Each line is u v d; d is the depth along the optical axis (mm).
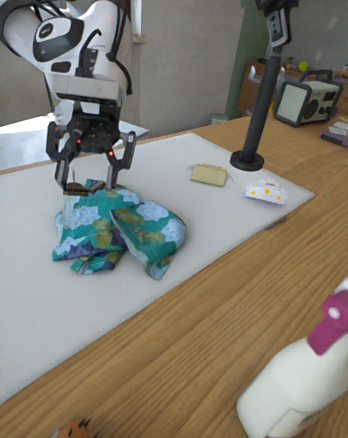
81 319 403
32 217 573
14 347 363
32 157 882
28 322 392
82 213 578
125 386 339
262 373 277
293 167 895
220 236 582
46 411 313
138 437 301
